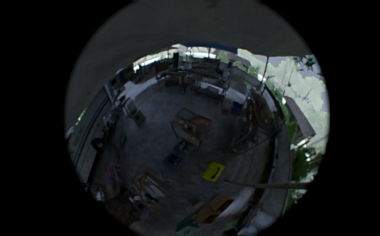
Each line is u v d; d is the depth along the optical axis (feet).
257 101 2.983
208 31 0.534
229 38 0.766
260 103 2.596
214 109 8.055
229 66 14.442
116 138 4.088
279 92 7.577
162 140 5.541
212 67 17.518
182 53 25.937
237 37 0.518
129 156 3.611
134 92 10.409
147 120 6.610
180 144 5.466
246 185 1.184
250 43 0.520
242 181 2.955
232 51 10.619
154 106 7.901
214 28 0.382
